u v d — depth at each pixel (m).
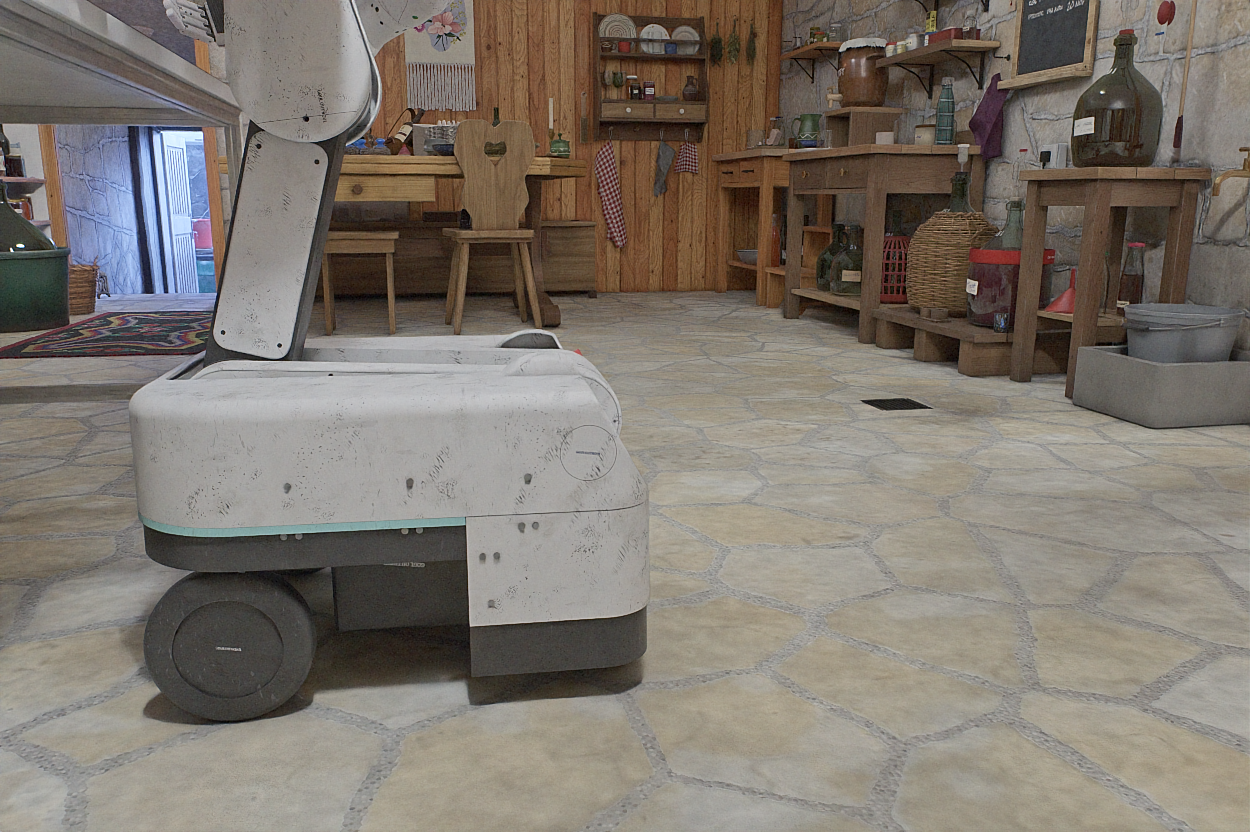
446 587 1.257
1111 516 1.876
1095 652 1.313
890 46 4.388
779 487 2.058
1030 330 3.203
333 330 4.438
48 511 1.885
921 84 4.504
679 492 2.020
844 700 1.186
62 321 4.515
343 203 5.821
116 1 5.855
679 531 1.786
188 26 1.532
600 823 0.952
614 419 1.273
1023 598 1.491
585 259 5.820
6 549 1.683
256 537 1.072
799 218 4.799
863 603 1.470
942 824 0.952
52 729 1.116
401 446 1.073
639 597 1.172
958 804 0.983
